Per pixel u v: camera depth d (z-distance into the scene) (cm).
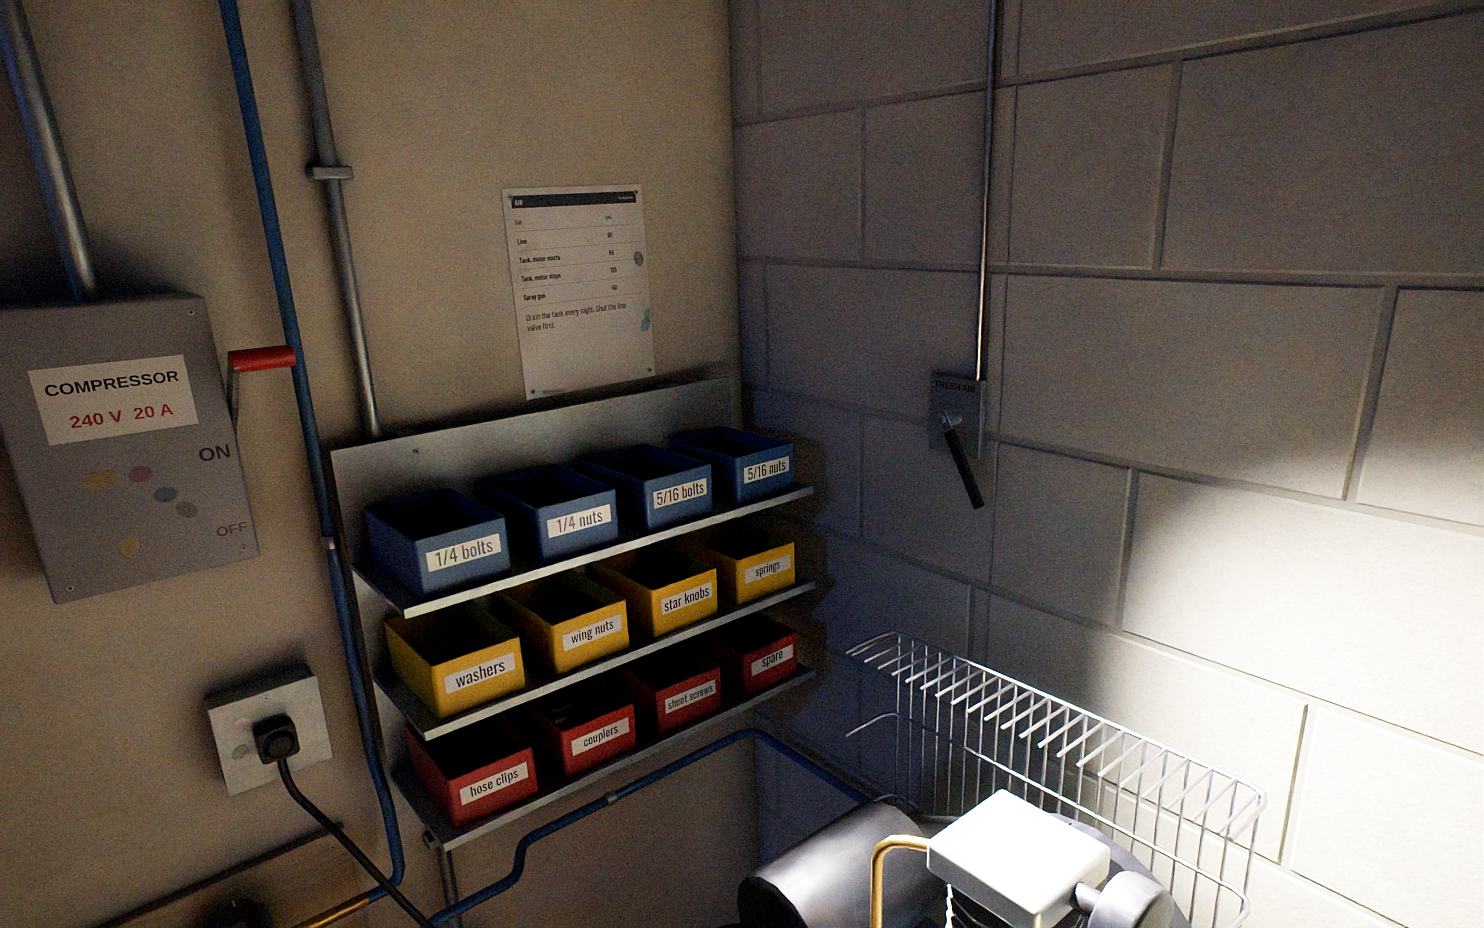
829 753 149.6
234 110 93.3
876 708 137.4
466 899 121.0
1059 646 108.5
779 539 133.3
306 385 99.7
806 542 141.7
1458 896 81.1
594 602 120.0
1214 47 81.2
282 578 106.3
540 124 114.8
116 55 86.5
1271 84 78.2
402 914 126.5
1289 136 78.0
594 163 120.9
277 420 102.3
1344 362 78.4
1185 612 94.9
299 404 100.0
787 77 122.8
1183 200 85.9
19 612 90.8
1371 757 83.9
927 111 106.3
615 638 113.5
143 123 88.8
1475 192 69.4
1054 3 91.5
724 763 162.6
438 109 106.4
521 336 119.3
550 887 142.7
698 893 165.6
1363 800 85.3
